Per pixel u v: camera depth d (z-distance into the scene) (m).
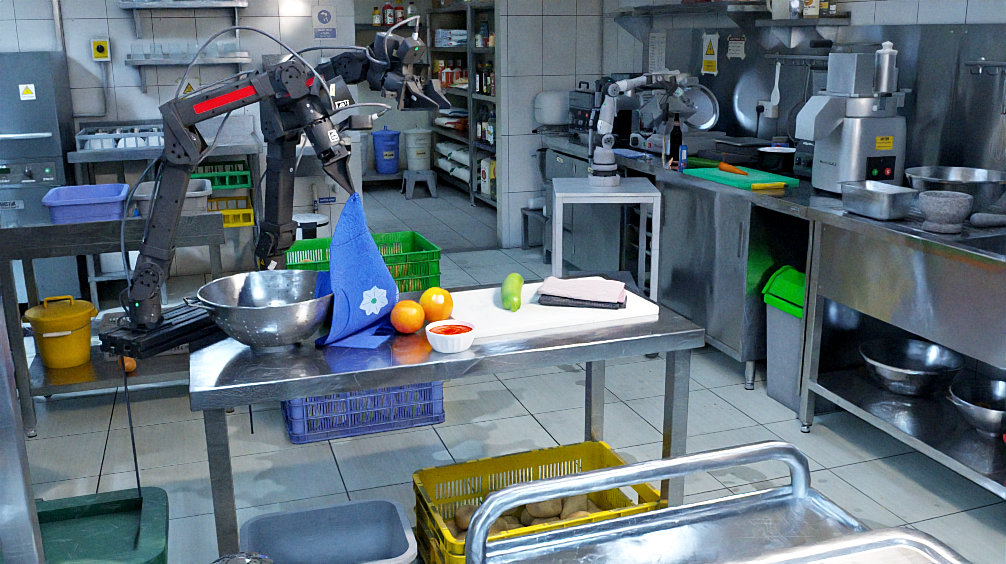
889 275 2.897
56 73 4.785
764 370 4.067
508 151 6.302
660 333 1.892
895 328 3.506
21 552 0.823
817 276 3.248
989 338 2.536
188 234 3.406
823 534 1.063
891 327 3.498
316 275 1.928
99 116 5.385
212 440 1.655
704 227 3.982
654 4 5.569
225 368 1.710
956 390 2.966
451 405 3.712
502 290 2.054
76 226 3.271
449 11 8.360
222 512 1.694
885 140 3.367
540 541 1.047
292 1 5.606
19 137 4.593
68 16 5.225
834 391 3.235
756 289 3.732
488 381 3.971
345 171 1.795
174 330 1.820
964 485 2.996
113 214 3.415
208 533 2.751
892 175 3.408
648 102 4.616
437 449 3.314
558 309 2.014
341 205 6.019
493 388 3.889
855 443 3.324
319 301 1.737
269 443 3.371
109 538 1.877
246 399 1.636
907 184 3.684
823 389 3.272
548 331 1.912
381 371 1.707
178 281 5.666
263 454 3.281
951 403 3.114
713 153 4.373
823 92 3.468
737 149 4.325
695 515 1.108
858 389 3.250
